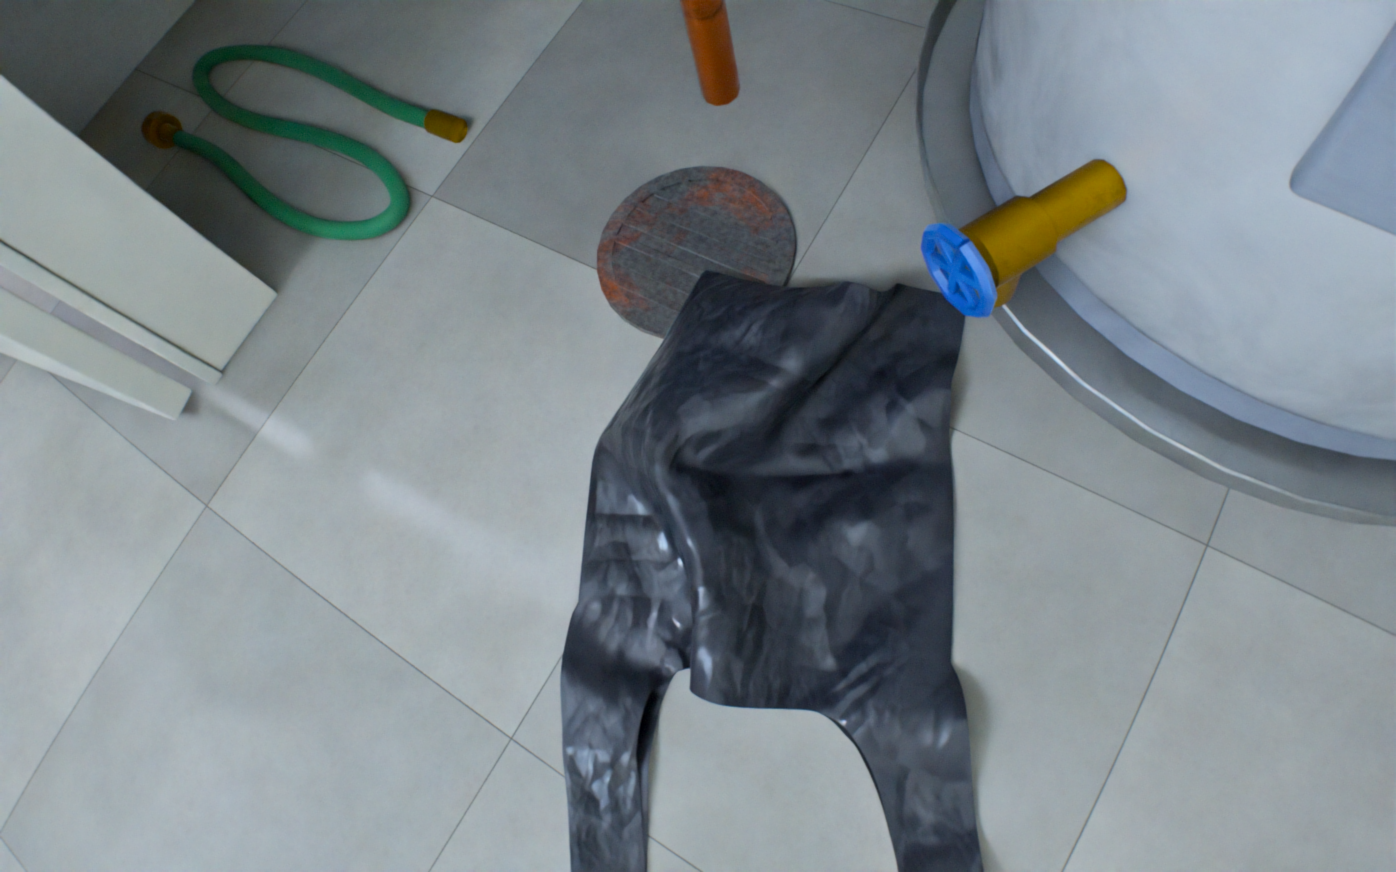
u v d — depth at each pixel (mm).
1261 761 398
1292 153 290
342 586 547
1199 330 412
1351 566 423
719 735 463
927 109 592
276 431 606
